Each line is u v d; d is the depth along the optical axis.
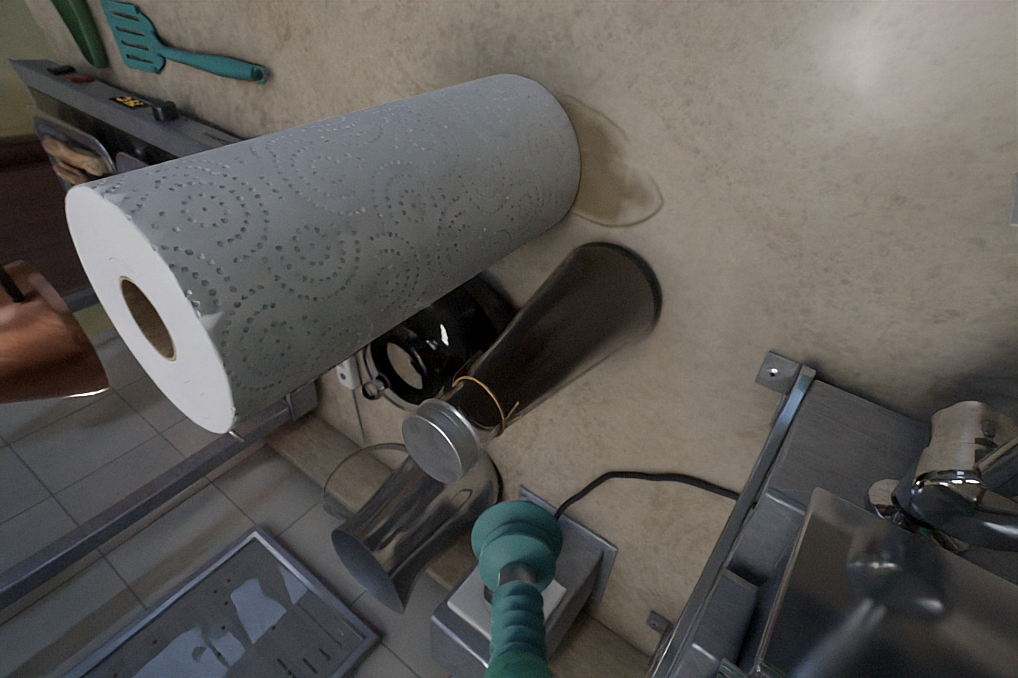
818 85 0.290
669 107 0.341
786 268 0.342
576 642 0.640
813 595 0.209
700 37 0.313
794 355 0.364
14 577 0.595
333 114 0.537
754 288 0.360
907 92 0.270
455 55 0.420
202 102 0.676
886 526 0.235
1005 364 0.298
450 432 0.281
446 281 0.319
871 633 0.200
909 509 0.252
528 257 0.467
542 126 0.362
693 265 0.379
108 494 0.802
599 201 0.399
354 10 0.460
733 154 0.331
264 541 0.742
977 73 0.256
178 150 0.646
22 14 1.893
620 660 0.627
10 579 0.594
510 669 0.140
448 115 0.320
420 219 0.284
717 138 0.332
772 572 0.292
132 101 0.718
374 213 0.263
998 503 0.202
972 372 0.308
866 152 0.290
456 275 0.326
